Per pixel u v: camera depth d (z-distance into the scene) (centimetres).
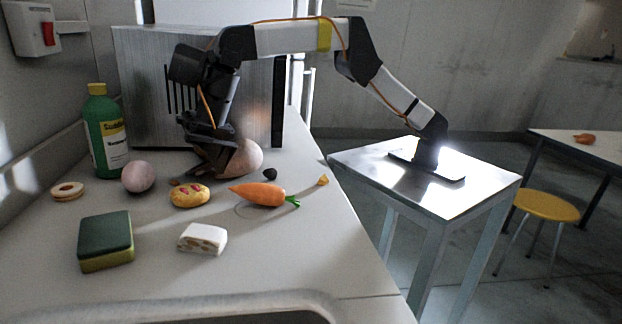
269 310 38.4
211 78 55.5
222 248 47.4
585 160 164.9
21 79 54.3
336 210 60.3
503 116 396.2
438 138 73.8
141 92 72.1
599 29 753.5
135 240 47.9
